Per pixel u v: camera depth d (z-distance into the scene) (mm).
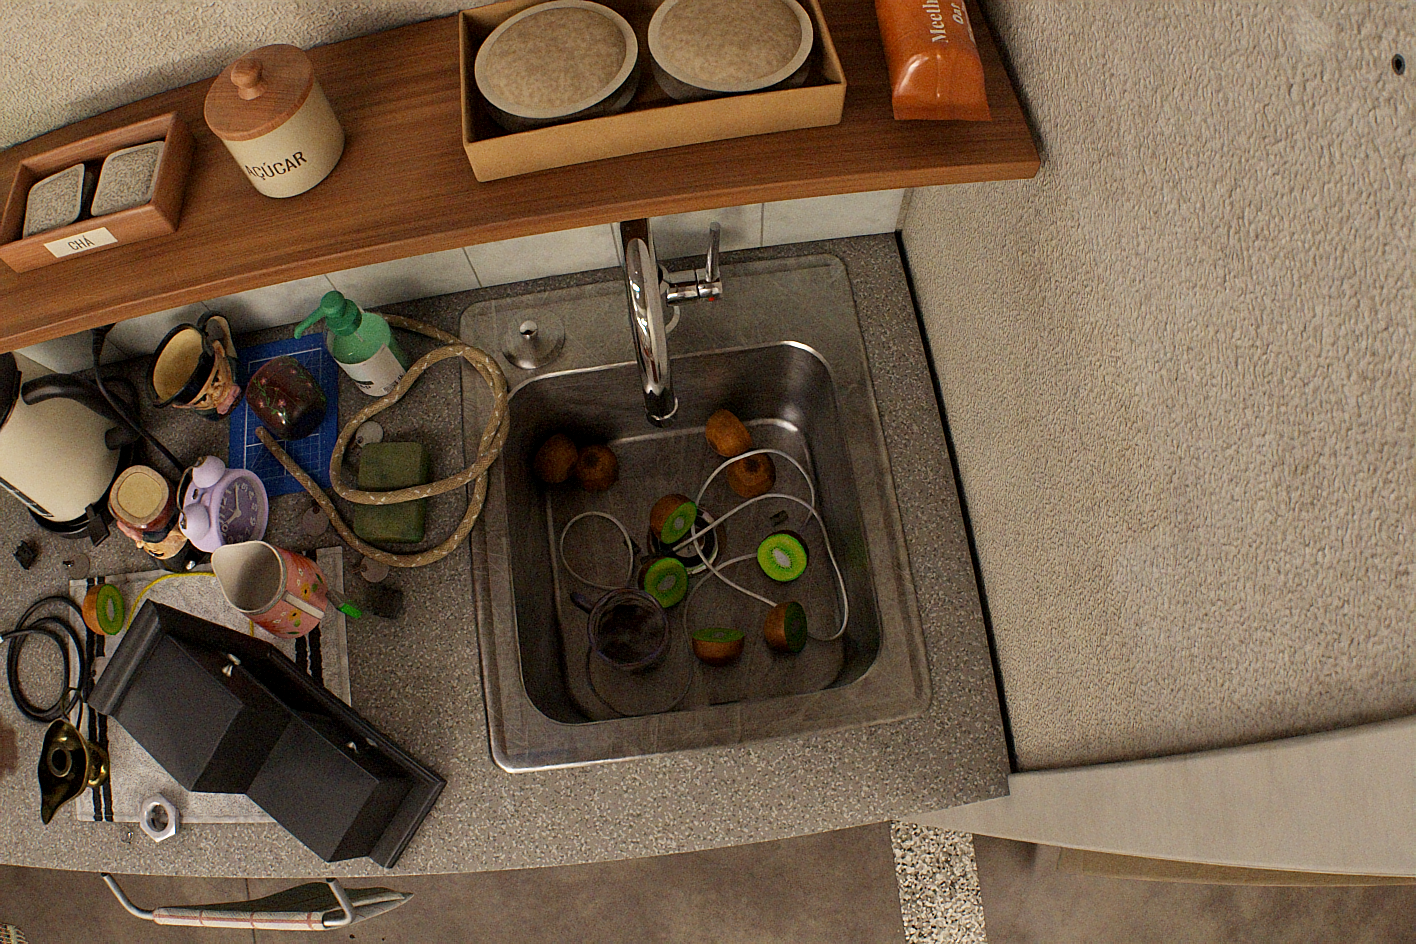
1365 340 311
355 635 899
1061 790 695
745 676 1049
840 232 1016
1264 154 357
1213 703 470
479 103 608
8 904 1588
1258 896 1578
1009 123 599
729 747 860
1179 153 431
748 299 1004
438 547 915
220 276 576
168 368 928
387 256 590
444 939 1607
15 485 817
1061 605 704
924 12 555
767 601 1071
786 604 1029
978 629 890
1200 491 469
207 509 844
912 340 988
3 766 847
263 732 717
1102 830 611
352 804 731
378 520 903
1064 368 641
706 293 941
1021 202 667
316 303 983
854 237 1029
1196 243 434
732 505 1112
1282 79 329
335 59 634
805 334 990
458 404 975
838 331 990
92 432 884
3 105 592
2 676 882
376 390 954
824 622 1066
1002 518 830
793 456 1130
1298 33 308
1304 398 361
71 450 852
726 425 1072
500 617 901
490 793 849
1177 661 513
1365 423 319
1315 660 368
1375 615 321
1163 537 520
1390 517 308
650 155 593
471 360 977
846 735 862
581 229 943
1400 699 304
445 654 893
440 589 913
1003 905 1609
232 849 827
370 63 631
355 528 901
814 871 1645
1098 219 544
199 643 740
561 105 563
